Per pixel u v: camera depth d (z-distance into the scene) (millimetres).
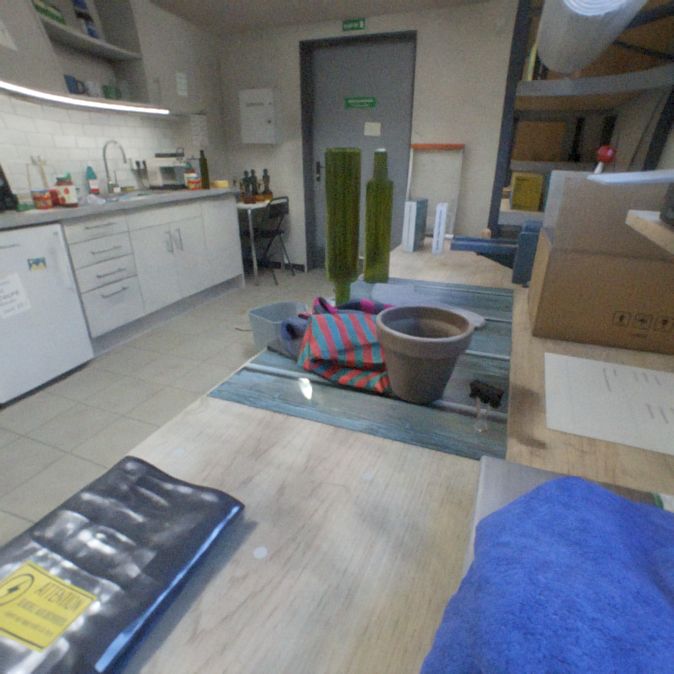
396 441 438
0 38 2063
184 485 356
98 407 2025
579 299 641
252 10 3097
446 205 1218
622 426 462
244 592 286
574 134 3063
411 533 333
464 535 331
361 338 582
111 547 297
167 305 3030
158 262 2803
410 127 3458
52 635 243
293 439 441
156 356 2538
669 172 373
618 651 154
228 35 3678
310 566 306
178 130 3491
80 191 2758
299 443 435
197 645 253
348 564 307
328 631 262
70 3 2567
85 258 2289
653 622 164
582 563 188
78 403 2055
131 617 251
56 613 254
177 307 3129
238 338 2789
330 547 321
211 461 409
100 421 1920
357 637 259
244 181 3563
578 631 157
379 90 3566
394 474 394
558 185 780
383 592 287
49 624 249
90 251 2311
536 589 173
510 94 1326
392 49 3401
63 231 2154
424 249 1314
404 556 314
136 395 2130
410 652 250
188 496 343
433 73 3237
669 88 1266
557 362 605
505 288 936
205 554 308
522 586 175
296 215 4149
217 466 403
